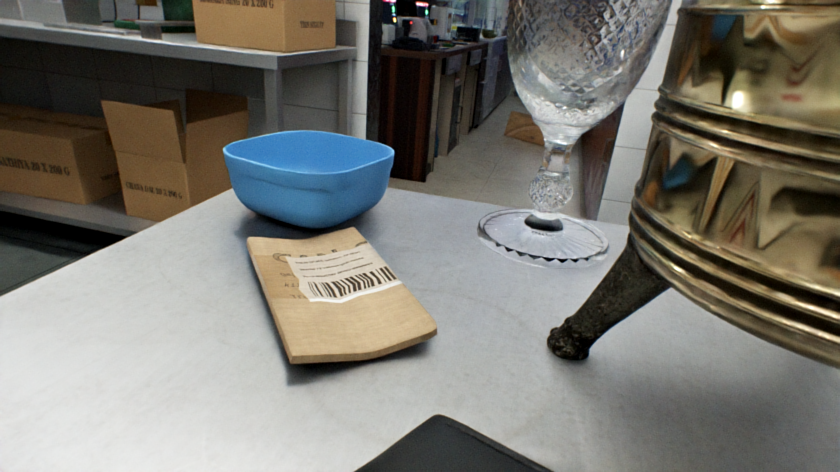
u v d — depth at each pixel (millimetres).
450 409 190
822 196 130
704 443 184
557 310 261
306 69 2026
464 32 4491
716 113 150
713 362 229
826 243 132
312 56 1601
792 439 189
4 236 2148
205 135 1809
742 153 143
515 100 6848
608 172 1850
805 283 137
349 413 184
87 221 1868
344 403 189
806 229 134
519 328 243
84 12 1806
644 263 197
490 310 256
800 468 177
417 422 183
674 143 170
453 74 3631
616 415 193
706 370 224
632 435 185
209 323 229
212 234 315
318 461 164
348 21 1889
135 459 161
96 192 2043
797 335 142
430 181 3272
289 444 170
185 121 2279
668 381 215
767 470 175
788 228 137
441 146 3857
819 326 138
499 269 299
